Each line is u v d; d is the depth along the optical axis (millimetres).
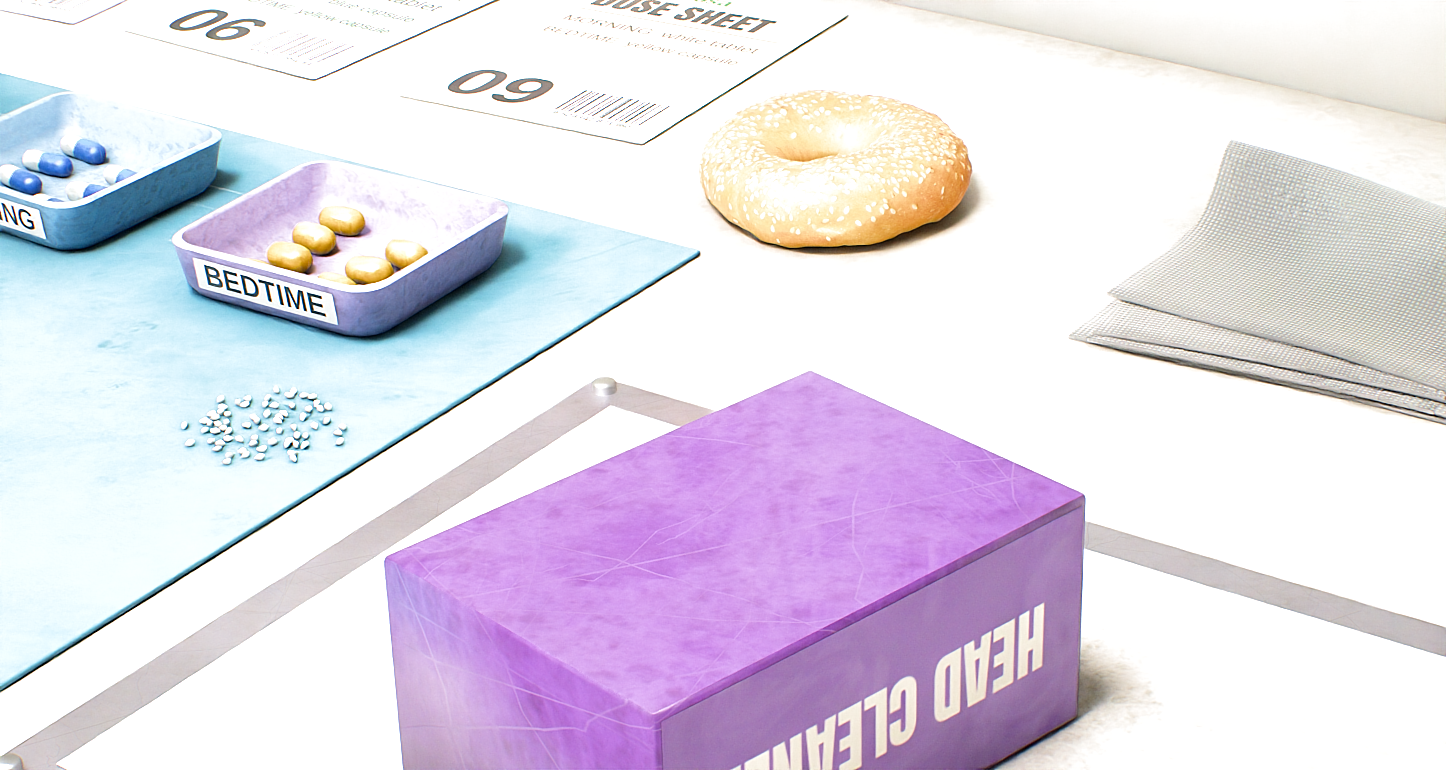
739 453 710
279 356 922
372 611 768
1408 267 925
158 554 816
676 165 1052
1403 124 1075
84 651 776
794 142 1018
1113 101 1098
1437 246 928
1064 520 686
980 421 879
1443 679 727
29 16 1211
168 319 947
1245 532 818
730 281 967
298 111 1107
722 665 628
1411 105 1086
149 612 793
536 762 651
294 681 739
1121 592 768
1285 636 747
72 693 758
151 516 835
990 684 687
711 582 658
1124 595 767
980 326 934
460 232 982
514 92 1116
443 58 1152
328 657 749
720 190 999
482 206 976
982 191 1027
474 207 978
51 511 838
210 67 1151
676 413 863
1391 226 941
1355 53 1091
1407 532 815
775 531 677
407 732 688
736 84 1117
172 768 706
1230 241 965
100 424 885
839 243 980
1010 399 890
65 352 928
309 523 834
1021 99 1101
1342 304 922
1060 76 1121
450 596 656
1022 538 677
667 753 618
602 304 949
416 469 860
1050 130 1074
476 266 961
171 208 1026
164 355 925
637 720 616
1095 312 941
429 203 987
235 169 1055
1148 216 1006
